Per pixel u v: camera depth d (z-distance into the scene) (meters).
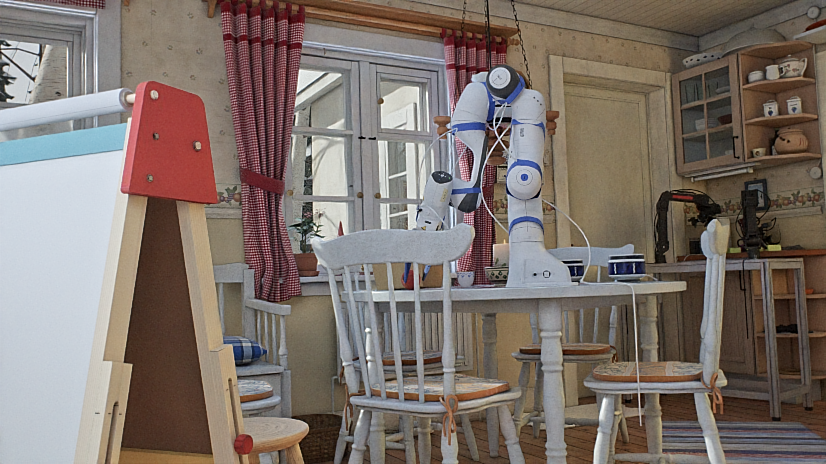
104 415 0.894
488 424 3.214
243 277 3.367
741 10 4.640
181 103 1.054
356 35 3.891
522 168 2.236
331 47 3.838
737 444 3.276
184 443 1.177
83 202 1.012
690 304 4.819
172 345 1.157
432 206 2.330
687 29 4.968
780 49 4.462
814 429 3.562
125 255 0.961
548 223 4.434
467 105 2.379
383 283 2.718
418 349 1.977
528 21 4.474
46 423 0.937
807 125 4.469
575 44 4.655
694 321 4.794
